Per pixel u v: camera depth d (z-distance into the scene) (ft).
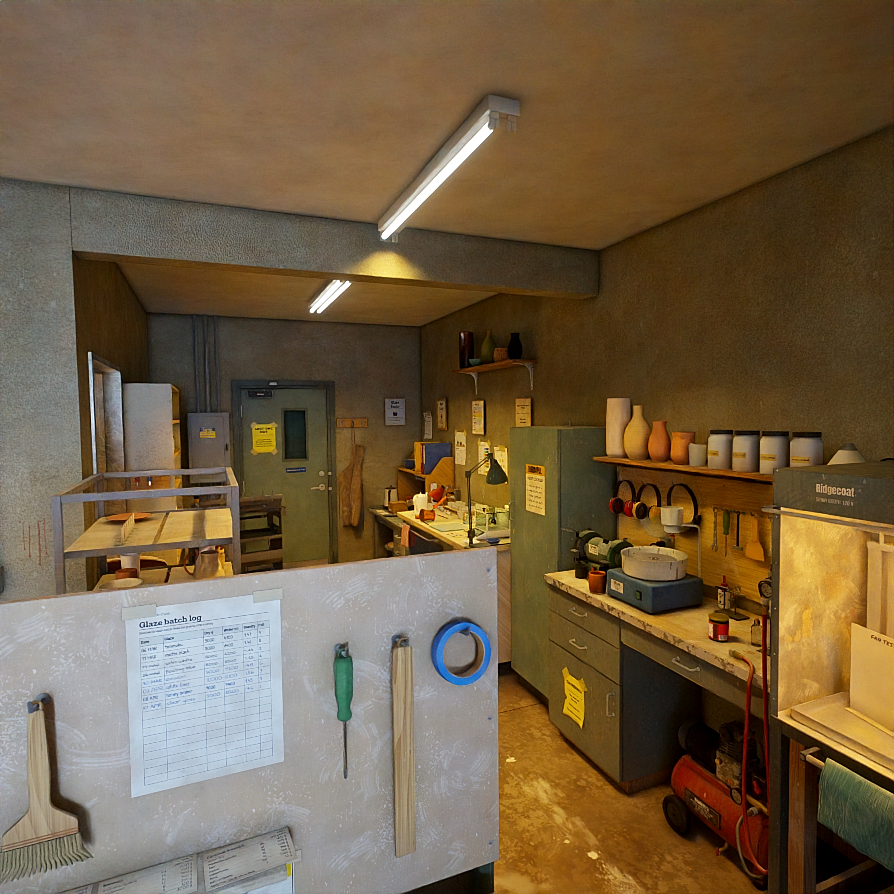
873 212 6.614
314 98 5.717
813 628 5.824
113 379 11.454
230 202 8.477
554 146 6.800
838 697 5.821
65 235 7.842
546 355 13.050
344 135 6.477
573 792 8.751
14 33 4.732
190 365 17.870
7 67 5.187
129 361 13.242
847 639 6.035
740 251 8.254
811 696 5.854
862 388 6.775
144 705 2.808
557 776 9.136
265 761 3.041
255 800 3.031
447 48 4.958
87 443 8.452
